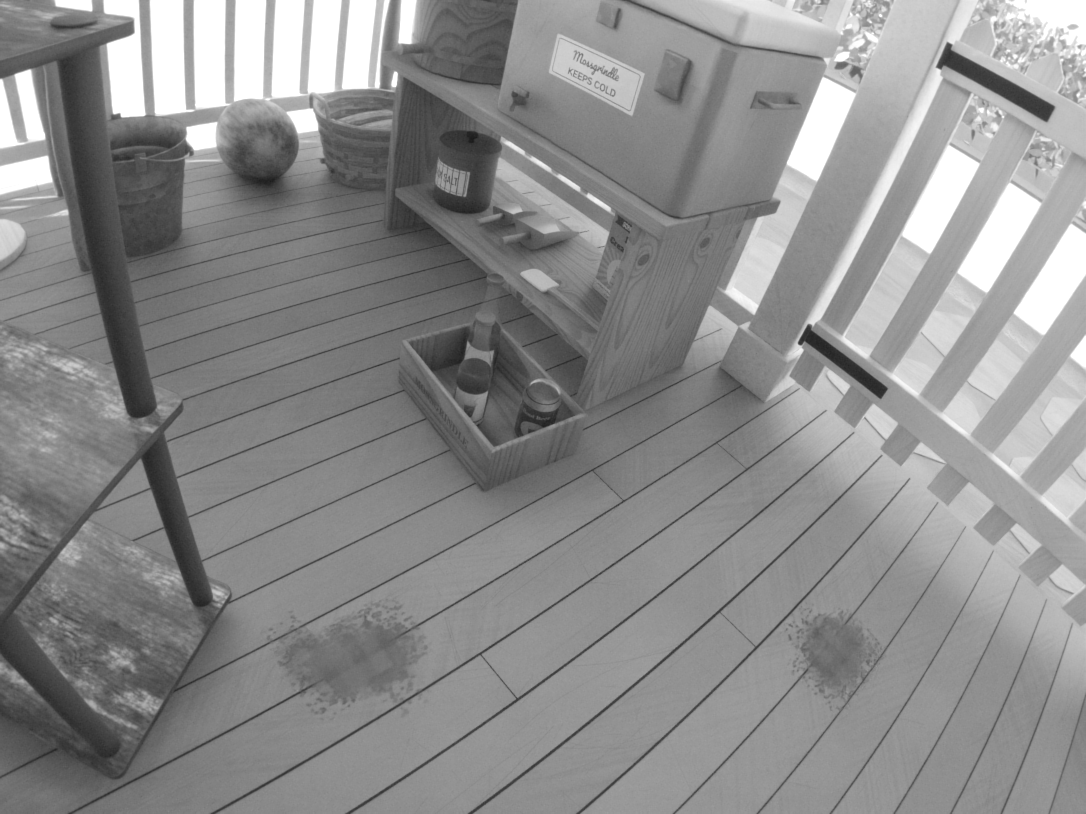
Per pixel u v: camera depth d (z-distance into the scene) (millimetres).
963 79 919
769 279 1908
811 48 922
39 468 484
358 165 1696
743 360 1453
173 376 1111
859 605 1085
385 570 942
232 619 825
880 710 934
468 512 1054
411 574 948
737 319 1482
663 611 998
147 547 863
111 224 428
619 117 989
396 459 1099
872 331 1846
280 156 1591
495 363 1246
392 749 756
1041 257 946
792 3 1141
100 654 695
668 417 1338
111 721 642
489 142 1490
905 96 1005
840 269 1274
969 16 935
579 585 1000
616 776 792
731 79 847
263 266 1407
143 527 884
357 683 807
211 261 1380
